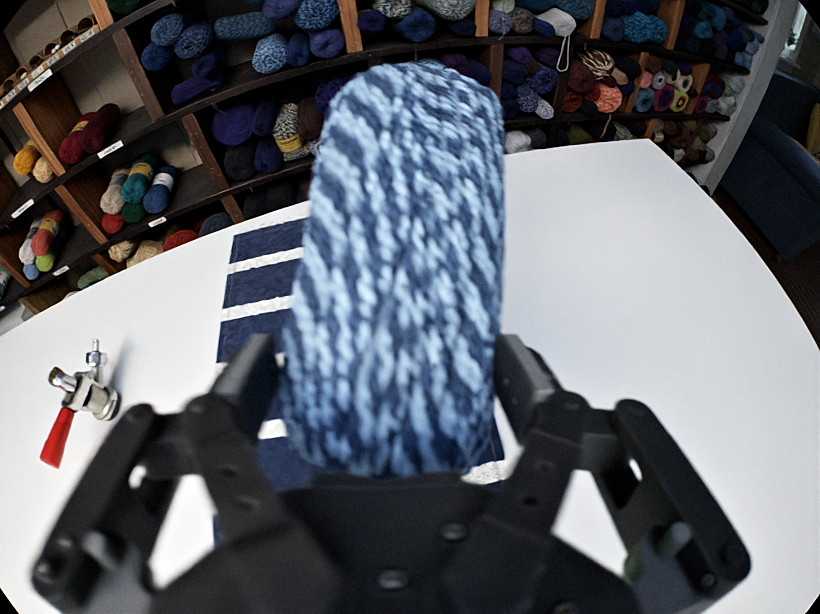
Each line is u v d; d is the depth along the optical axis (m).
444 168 0.122
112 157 0.830
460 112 0.125
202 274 0.450
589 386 0.333
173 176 0.907
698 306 0.369
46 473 0.292
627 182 0.498
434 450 0.108
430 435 0.107
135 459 0.061
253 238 0.471
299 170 0.916
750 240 1.395
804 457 0.240
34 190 0.615
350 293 0.107
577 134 1.088
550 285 0.401
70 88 0.581
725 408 0.297
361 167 0.115
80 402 0.284
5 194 0.620
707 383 0.316
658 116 1.041
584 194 0.483
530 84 0.879
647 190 0.488
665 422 0.302
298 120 0.825
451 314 0.113
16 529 0.236
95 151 0.612
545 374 0.106
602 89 0.925
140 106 0.752
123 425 0.067
